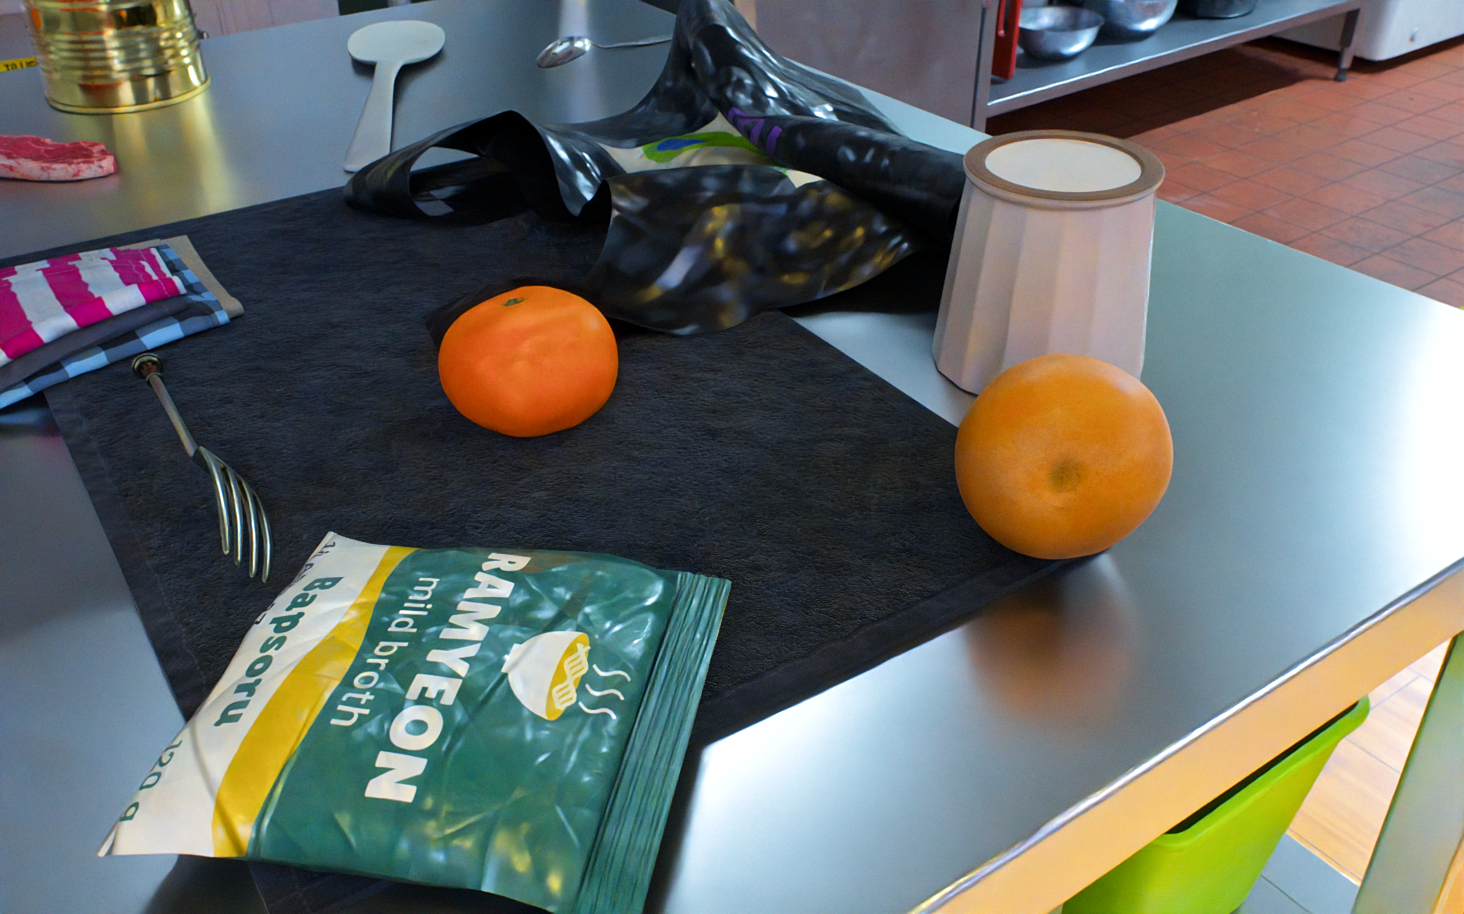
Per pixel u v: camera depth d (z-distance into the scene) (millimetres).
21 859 352
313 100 872
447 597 387
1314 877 748
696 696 376
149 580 443
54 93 856
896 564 444
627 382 549
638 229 606
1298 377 551
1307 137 3583
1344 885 744
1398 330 583
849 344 582
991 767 372
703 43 766
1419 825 656
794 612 424
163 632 421
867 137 643
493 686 353
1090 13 3429
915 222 621
